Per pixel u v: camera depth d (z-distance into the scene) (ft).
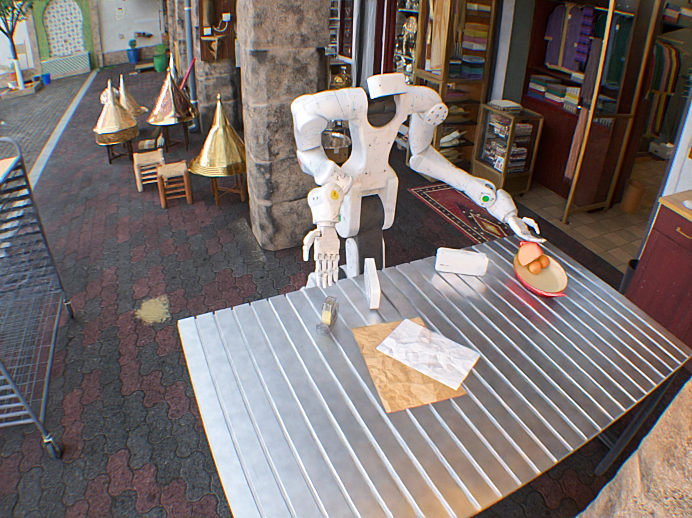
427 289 4.965
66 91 28.240
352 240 5.589
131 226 11.116
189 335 4.184
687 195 7.331
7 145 17.765
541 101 13.474
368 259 4.918
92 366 6.979
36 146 17.264
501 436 3.328
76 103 24.235
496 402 3.629
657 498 1.911
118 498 5.009
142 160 12.786
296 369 3.900
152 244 10.402
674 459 1.806
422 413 3.534
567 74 13.212
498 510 5.205
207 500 5.204
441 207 12.508
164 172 11.745
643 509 2.005
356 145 4.929
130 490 5.148
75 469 5.255
